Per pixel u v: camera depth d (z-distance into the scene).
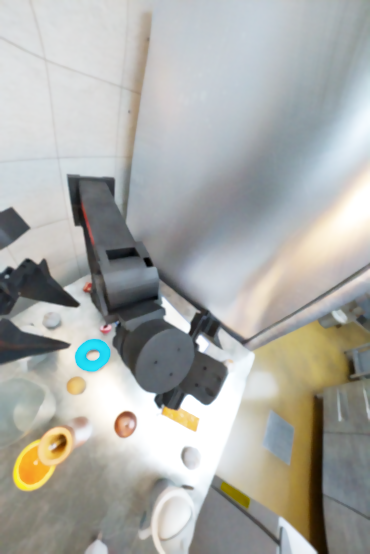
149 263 0.202
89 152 0.445
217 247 0.527
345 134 0.243
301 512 0.909
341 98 0.221
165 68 0.330
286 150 0.307
